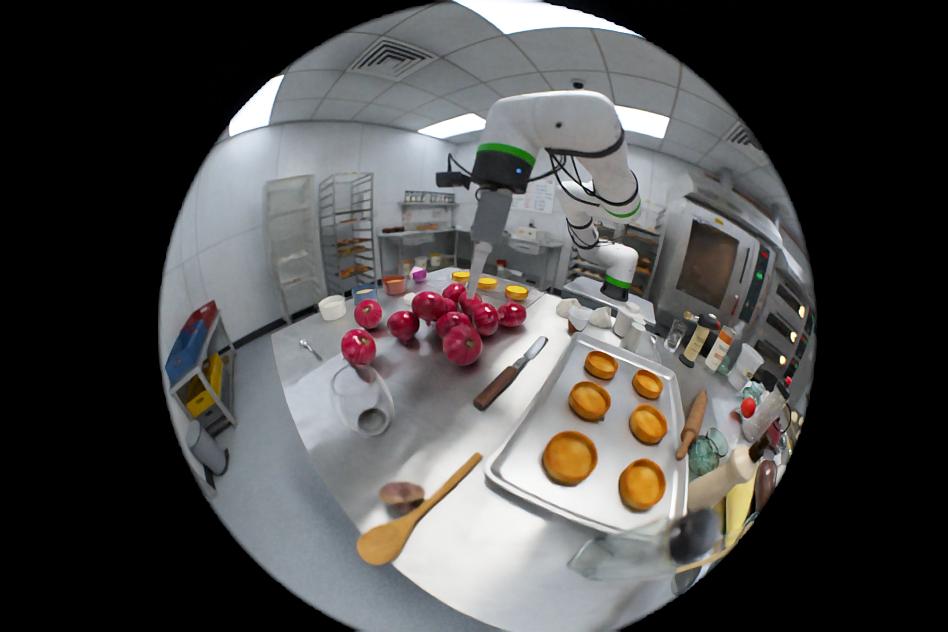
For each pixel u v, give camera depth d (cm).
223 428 59.6
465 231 316.3
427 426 30.8
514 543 16.0
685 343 196.4
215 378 64.1
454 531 17.1
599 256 86.5
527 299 74.5
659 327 238.6
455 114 186.1
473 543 15.9
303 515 50.3
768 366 90.0
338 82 60.9
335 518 57.8
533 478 24.0
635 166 188.2
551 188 274.9
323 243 216.1
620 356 50.1
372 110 138.8
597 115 14.4
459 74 94.8
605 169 25.2
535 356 48.9
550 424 32.5
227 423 65.6
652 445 26.7
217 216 66.5
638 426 28.6
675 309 165.7
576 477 21.9
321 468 19.8
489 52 62.3
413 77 90.8
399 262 302.8
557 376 42.7
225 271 103.0
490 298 71.9
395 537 14.5
